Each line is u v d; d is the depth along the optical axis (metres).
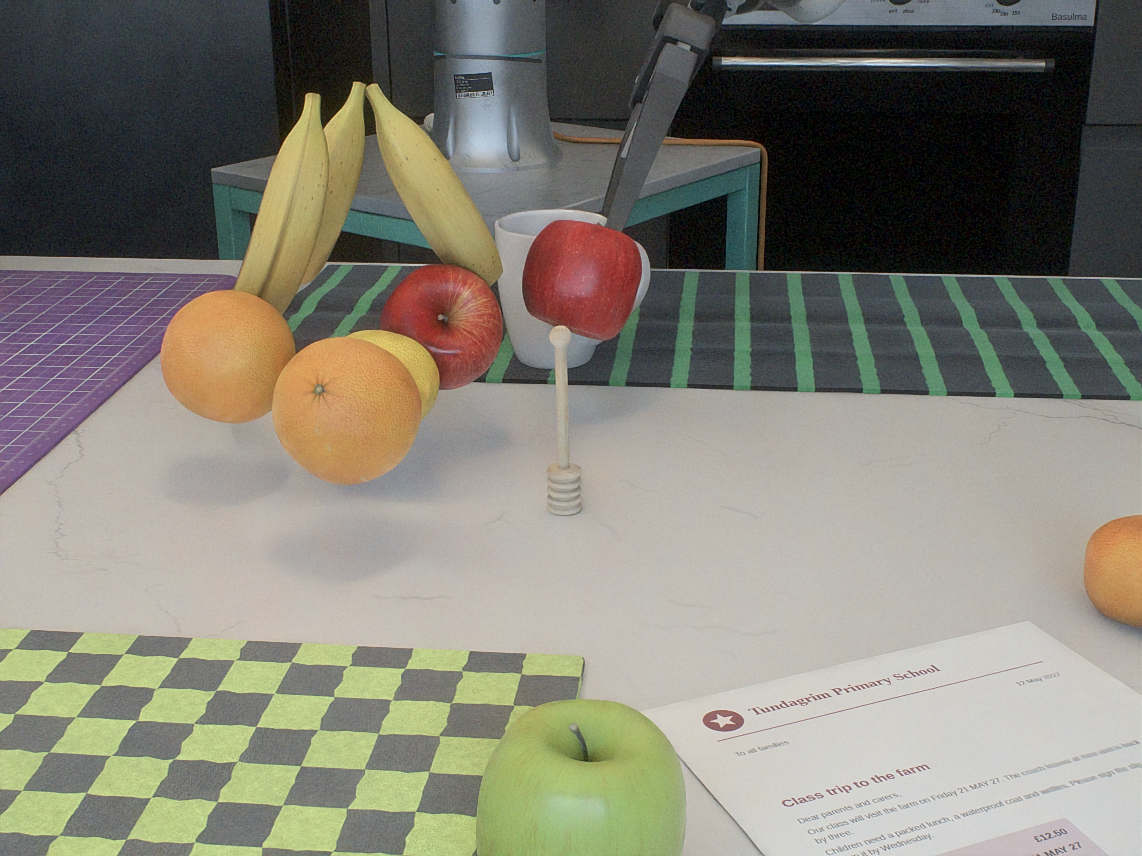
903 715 0.661
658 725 0.657
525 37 1.615
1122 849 0.573
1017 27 2.157
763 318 1.199
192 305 0.846
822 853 0.571
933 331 1.155
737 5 1.111
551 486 0.858
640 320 1.200
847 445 0.959
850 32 2.170
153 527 0.851
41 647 0.718
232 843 0.577
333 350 0.761
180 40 2.128
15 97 2.181
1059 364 1.090
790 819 0.590
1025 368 1.084
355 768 0.623
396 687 0.682
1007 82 2.174
